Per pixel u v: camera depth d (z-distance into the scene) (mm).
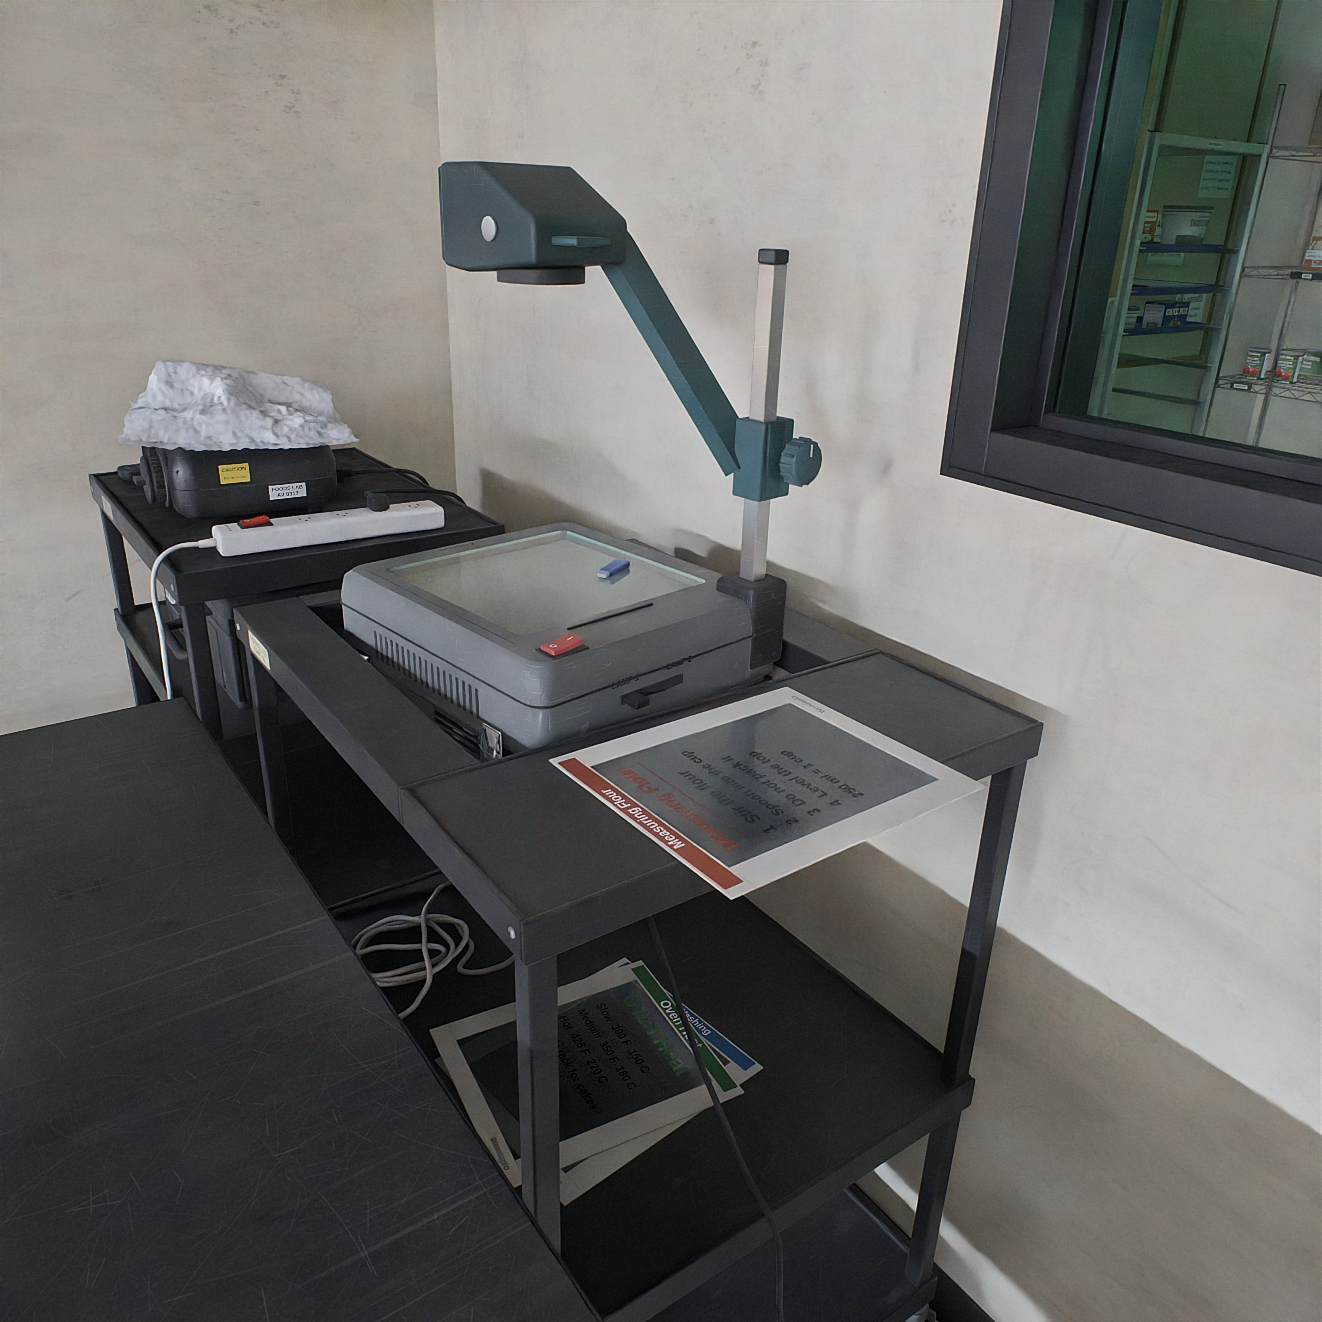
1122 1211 1214
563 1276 616
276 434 1446
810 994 1400
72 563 1907
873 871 1444
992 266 1083
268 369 1990
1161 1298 1194
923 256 1165
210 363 1928
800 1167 1147
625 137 1557
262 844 1015
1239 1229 1094
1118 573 1052
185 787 1108
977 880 1154
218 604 1475
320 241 1968
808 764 980
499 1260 624
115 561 1807
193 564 1363
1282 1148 1036
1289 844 968
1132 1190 1196
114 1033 783
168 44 1730
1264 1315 1090
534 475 1999
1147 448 1057
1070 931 1192
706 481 1569
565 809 901
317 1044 778
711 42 1368
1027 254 1068
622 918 808
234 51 1786
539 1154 855
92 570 1930
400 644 1175
